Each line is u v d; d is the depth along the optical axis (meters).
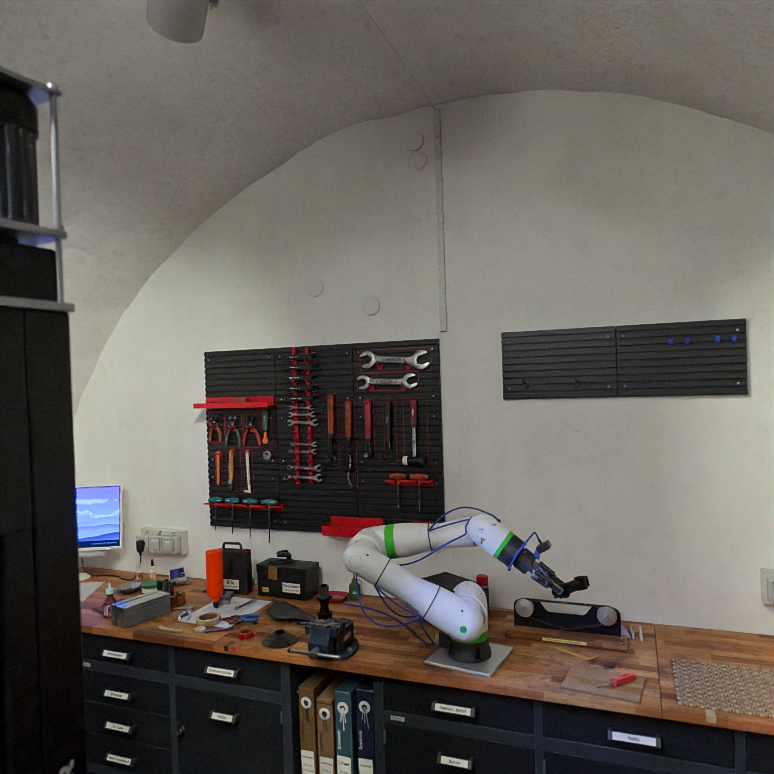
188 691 2.548
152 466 3.442
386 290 2.924
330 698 2.356
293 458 3.100
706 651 2.254
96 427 3.579
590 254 2.596
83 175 2.559
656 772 1.919
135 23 1.967
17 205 0.804
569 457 2.648
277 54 2.273
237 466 3.209
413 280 2.875
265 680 2.415
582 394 2.593
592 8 1.973
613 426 2.581
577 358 2.597
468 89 2.676
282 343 3.132
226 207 3.231
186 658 2.547
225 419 3.228
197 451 3.331
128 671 2.657
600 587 2.616
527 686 2.042
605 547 2.606
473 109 2.757
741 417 2.415
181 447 3.367
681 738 1.891
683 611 2.505
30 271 0.808
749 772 1.828
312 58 2.344
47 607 0.802
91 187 2.643
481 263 2.761
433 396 2.823
